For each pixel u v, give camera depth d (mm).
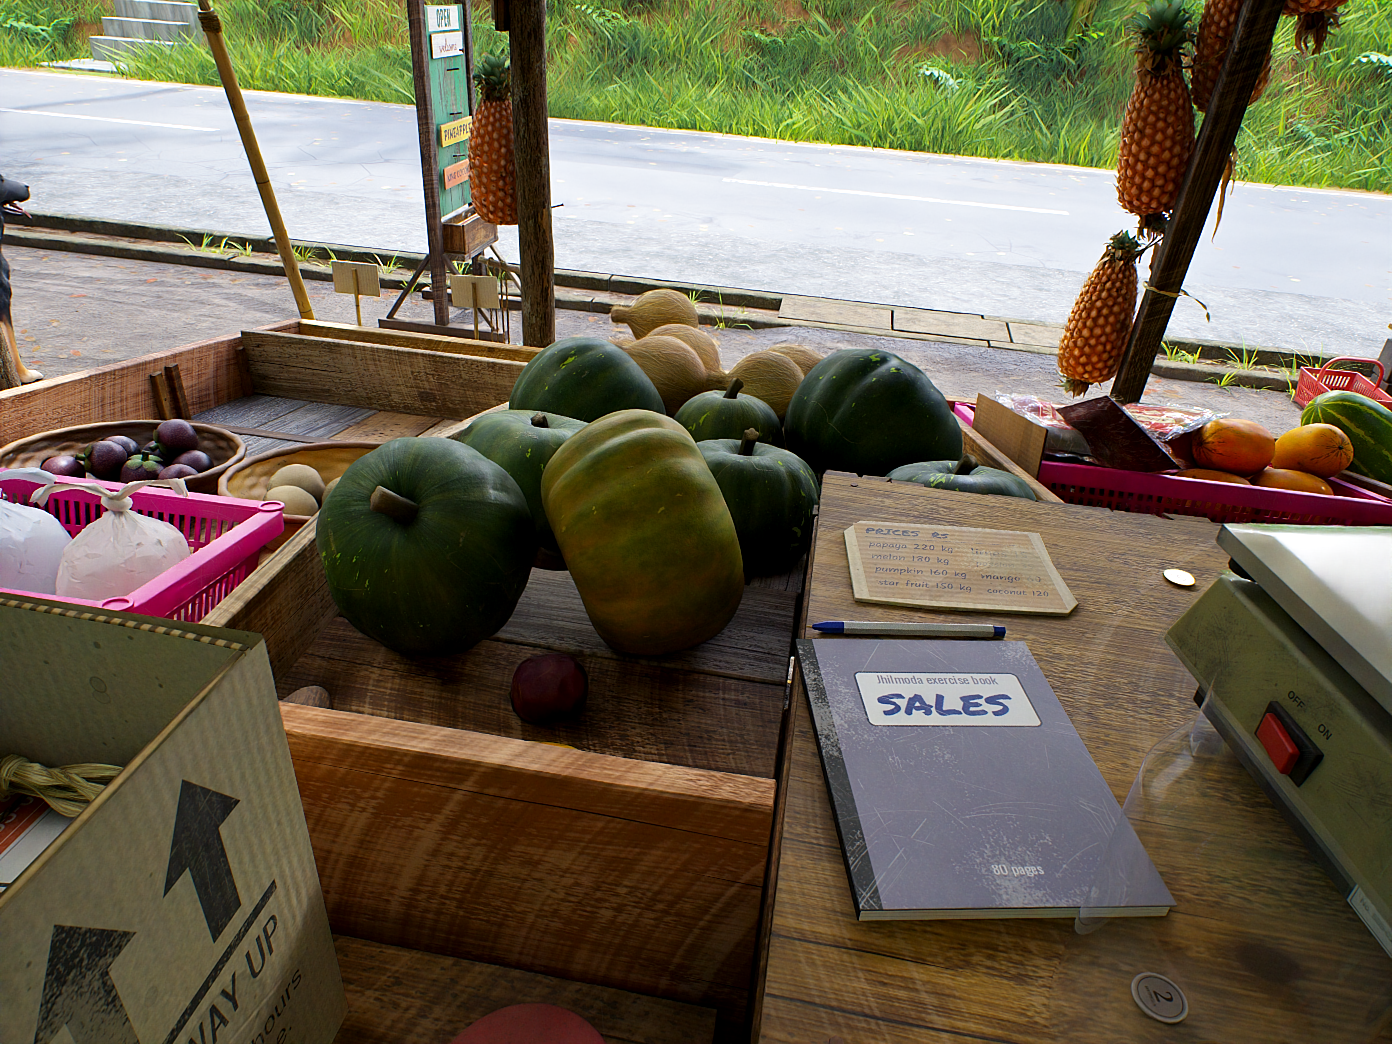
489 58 1738
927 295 4994
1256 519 1265
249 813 366
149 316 4172
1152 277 1718
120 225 5209
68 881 274
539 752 471
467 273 5007
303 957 427
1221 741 576
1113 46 10737
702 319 4550
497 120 1783
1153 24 1578
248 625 725
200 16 1583
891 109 9745
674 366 1353
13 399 1303
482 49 11147
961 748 541
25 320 4034
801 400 1152
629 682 808
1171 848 500
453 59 3918
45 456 1324
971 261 5691
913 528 773
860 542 748
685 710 782
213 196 5901
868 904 445
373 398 1799
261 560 1170
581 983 508
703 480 748
